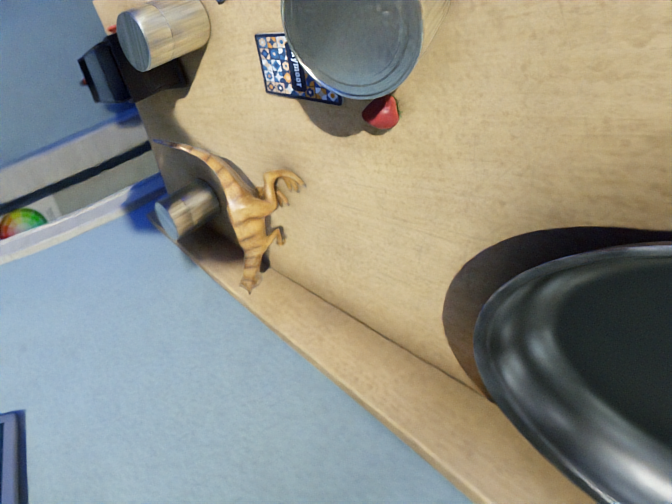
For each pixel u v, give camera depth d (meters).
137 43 0.315
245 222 0.236
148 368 0.258
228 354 0.224
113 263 0.531
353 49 0.088
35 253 0.694
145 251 0.526
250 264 0.229
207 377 0.207
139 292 0.416
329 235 0.194
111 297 0.432
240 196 0.248
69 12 2.349
